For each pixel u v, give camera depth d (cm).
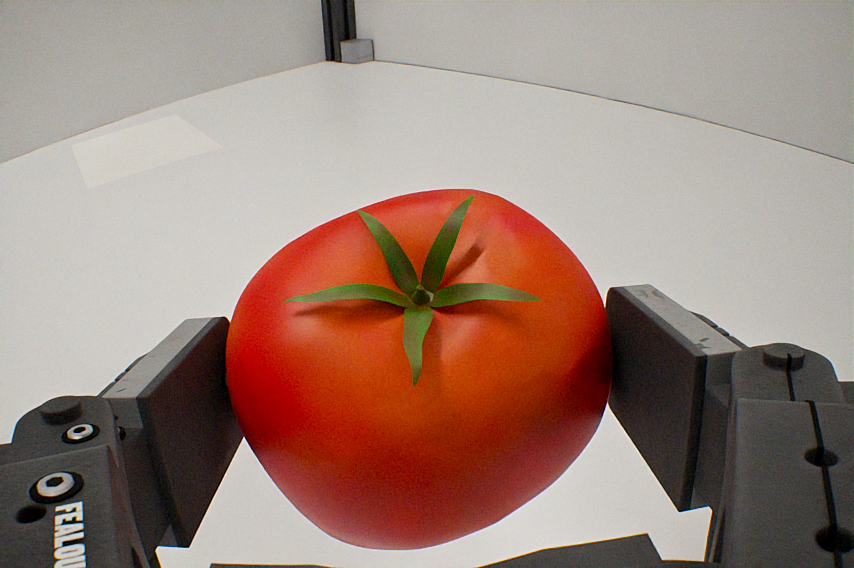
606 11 67.8
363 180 51.2
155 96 81.5
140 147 65.0
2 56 62.8
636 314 8.9
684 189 47.6
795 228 41.1
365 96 76.7
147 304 35.8
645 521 21.0
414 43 91.3
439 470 7.9
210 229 44.6
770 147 57.4
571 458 9.3
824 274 35.3
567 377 8.5
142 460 6.7
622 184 48.6
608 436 25.1
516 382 8.1
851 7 47.4
